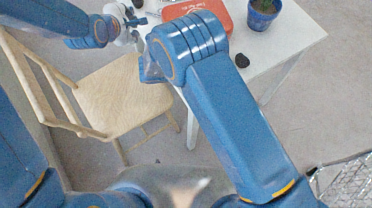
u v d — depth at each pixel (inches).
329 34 78.05
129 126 43.71
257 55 37.61
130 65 49.18
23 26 13.95
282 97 67.72
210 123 12.91
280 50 38.21
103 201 14.41
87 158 58.29
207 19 13.32
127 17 26.20
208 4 37.12
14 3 12.21
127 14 25.44
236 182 13.53
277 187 12.04
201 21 13.21
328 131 64.16
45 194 11.30
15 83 56.48
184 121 63.36
